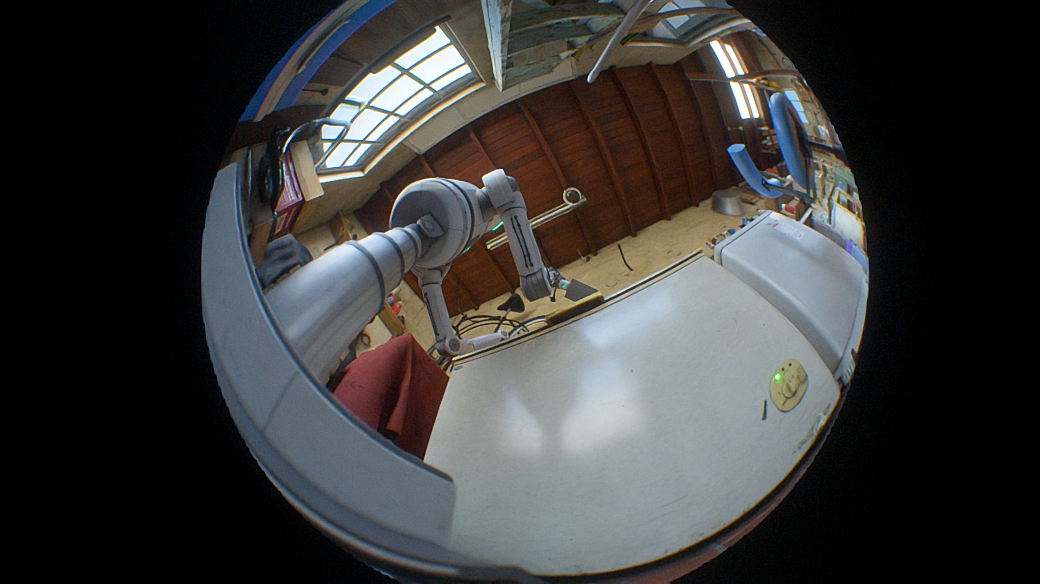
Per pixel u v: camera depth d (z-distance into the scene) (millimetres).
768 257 459
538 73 1192
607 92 1954
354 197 1917
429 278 982
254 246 241
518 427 482
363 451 102
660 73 1685
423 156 2130
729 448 172
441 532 79
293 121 283
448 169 2375
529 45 523
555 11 271
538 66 962
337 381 666
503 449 431
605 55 348
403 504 85
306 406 79
